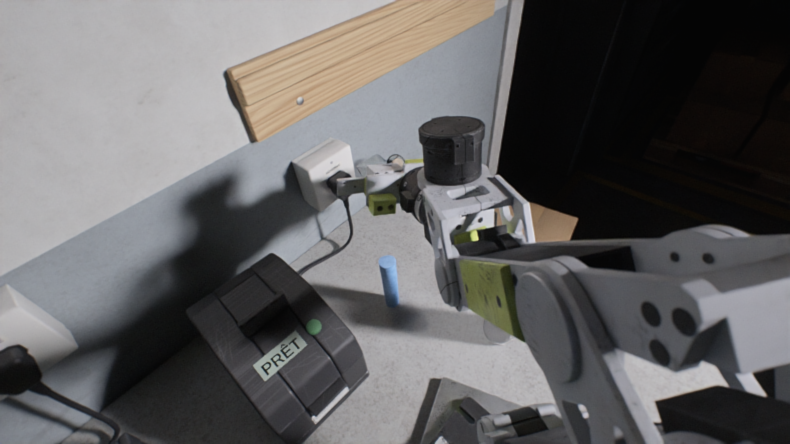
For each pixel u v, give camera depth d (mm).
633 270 178
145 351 526
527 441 228
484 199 319
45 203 365
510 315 184
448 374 517
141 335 510
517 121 1919
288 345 426
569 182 2136
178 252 497
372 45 569
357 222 739
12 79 311
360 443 463
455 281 300
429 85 762
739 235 135
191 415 500
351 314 593
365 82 604
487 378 509
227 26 421
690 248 146
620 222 1896
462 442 439
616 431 110
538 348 145
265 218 586
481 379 509
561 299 124
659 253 162
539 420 295
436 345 548
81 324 442
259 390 400
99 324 459
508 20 873
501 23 871
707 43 3345
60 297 412
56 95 337
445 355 536
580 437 135
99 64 350
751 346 81
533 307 142
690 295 83
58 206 374
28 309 360
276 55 467
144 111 395
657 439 99
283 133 541
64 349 394
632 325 103
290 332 434
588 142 2199
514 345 540
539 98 1998
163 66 390
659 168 2173
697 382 489
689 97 1959
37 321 363
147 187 431
